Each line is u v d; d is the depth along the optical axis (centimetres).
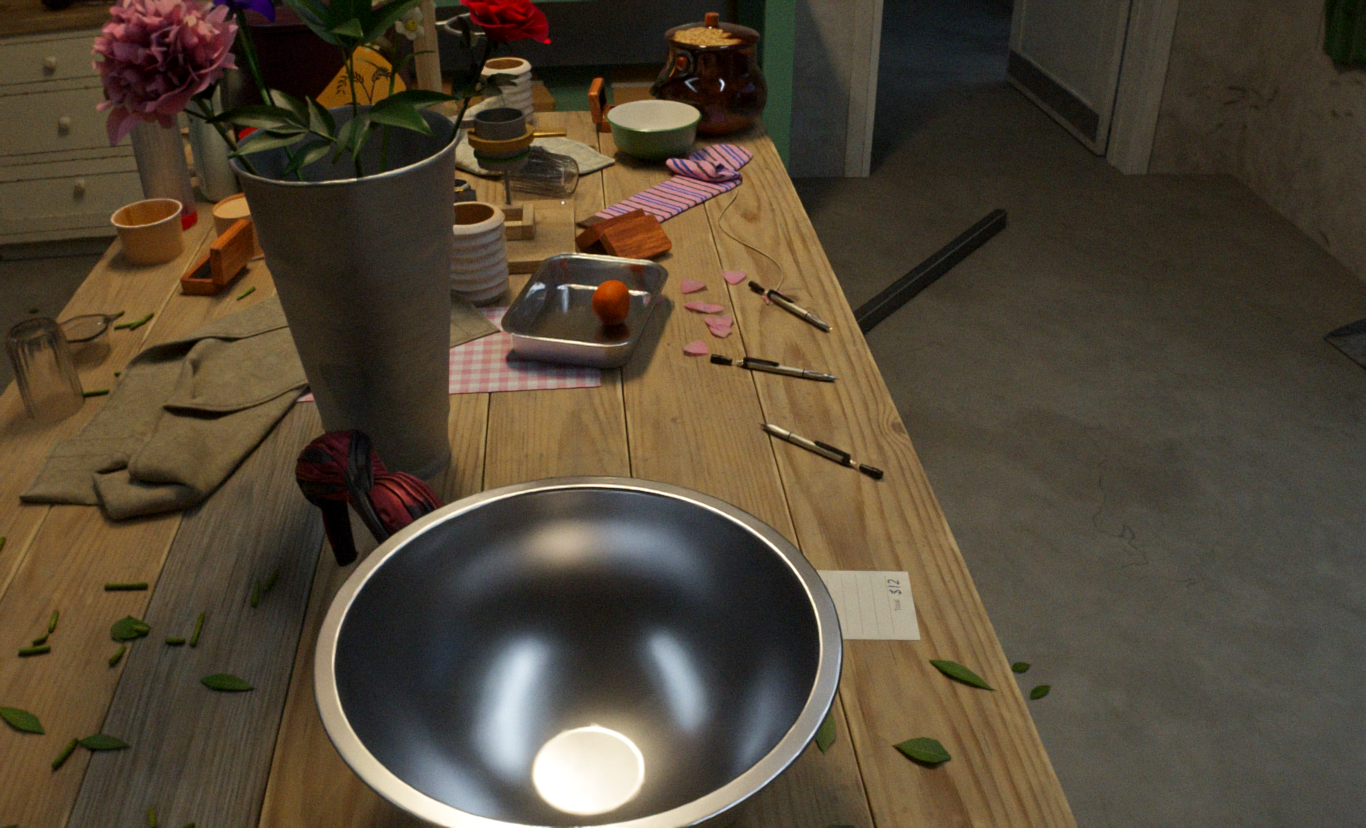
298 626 94.6
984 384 297.1
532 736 84.4
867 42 387.9
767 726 78.9
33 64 325.3
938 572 100.1
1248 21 392.7
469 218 142.0
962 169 423.9
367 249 93.2
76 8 323.5
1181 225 384.4
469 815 62.1
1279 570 234.6
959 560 101.4
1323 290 345.0
